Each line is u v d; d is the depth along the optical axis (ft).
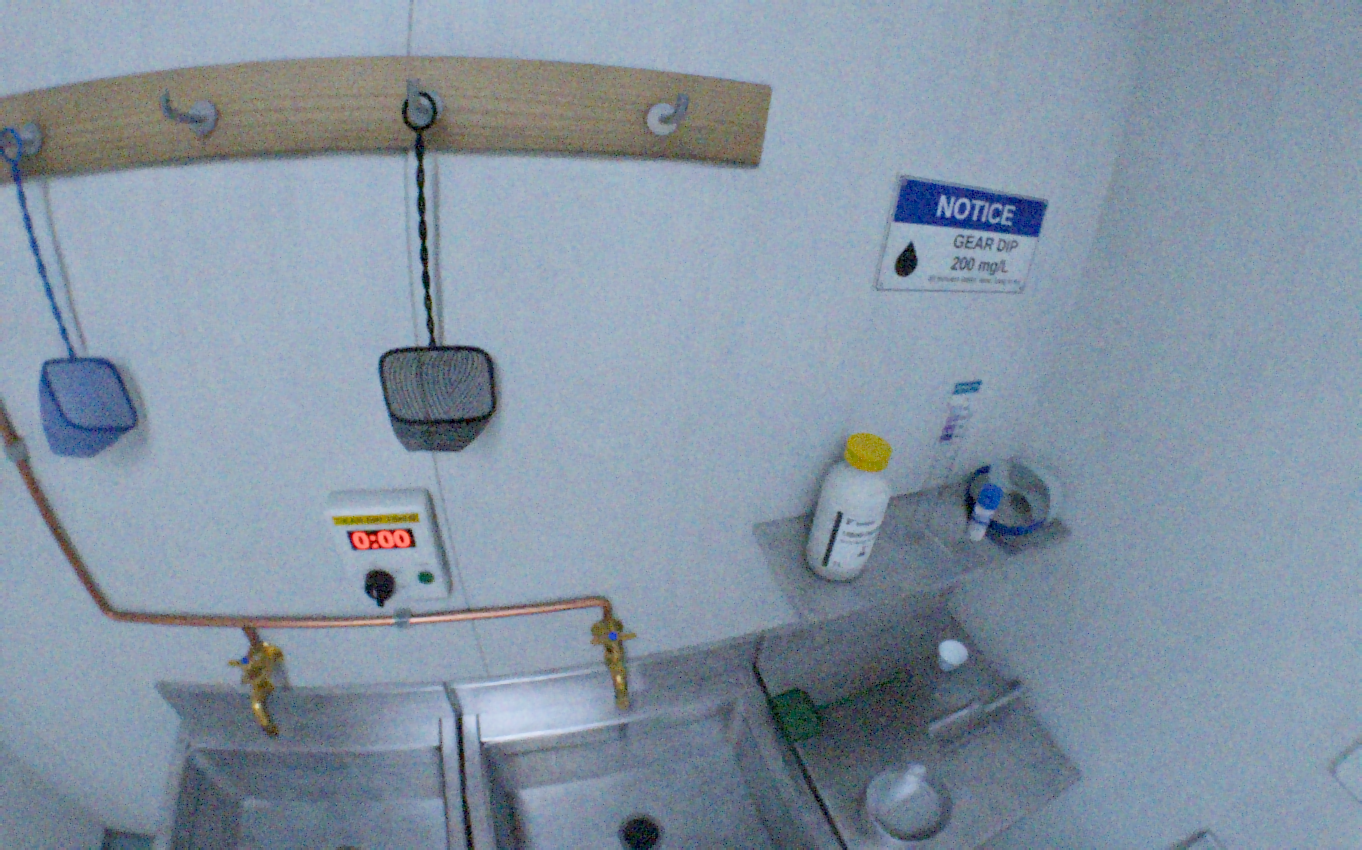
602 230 1.886
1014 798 2.585
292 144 1.292
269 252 1.426
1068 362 3.124
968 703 3.181
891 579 2.568
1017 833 3.133
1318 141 1.717
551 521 2.323
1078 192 2.726
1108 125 2.615
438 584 2.071
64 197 0.979
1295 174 1.841
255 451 1.640
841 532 2.392
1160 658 2.416
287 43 1.204
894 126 2.146
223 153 1.197
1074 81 2.400
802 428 2.650
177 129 1.092
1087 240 2.918
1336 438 1.710
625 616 2.773
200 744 1.756
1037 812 3.008
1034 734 3.006
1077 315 3.056
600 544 2.487
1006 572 3.543
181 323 1.351
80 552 1.351
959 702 3.098
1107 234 2.835
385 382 1.695
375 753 2.227
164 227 1.215
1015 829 3.158
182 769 1.576
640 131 1.731
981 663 3.551
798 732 2.878
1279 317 1.969
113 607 1.501
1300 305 1.873
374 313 1.668
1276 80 1.847
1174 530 2.444
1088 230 2.887
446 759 2.326
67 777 1.541
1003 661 3.501
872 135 2.127
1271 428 2.001
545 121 1.599
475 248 1.732
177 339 1.360
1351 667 1.478
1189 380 2.408
